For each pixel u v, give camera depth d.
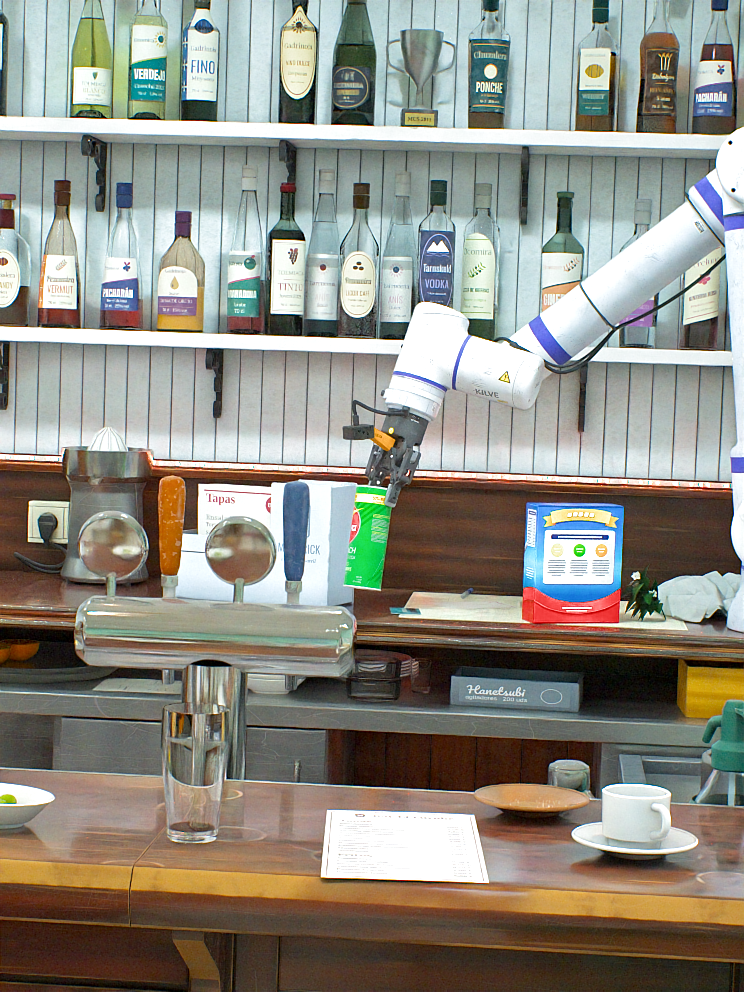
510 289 4.251
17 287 4.248
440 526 4.275
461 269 4.257
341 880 1.904
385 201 4.261
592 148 4.068
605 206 4.224
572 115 4.218
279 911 1.898
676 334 4.229
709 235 3.739
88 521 2.467
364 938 1.902
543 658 4.280
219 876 1.912
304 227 4.278
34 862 1.928
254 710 3.771
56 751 3.830
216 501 4.071
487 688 3.813
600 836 2.055
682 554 4.237
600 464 4.259
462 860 1.979
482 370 3.701
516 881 1.913
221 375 4.298
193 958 2.032
